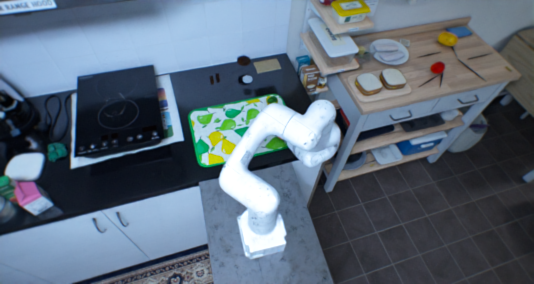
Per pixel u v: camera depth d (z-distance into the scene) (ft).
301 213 3.430
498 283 6.085
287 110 2.708
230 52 4.801
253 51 4.925
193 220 4.741
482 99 5.688
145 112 3.989
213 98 4.486
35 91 4.300
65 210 3.442
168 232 4.810
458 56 5.423
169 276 5.817
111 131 3.796
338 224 6.590
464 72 5.194
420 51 5.446
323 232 6.475
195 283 5.774
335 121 6.096
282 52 5.116
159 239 4.918
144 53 4.353
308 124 2.626
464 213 6.887
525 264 6.323
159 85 4.566
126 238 4.516
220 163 3.869
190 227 4.919
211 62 4.843
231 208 3.419
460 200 7.064
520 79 6.799
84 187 3.607
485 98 5.671
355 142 5.974
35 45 3.802
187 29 4.264
